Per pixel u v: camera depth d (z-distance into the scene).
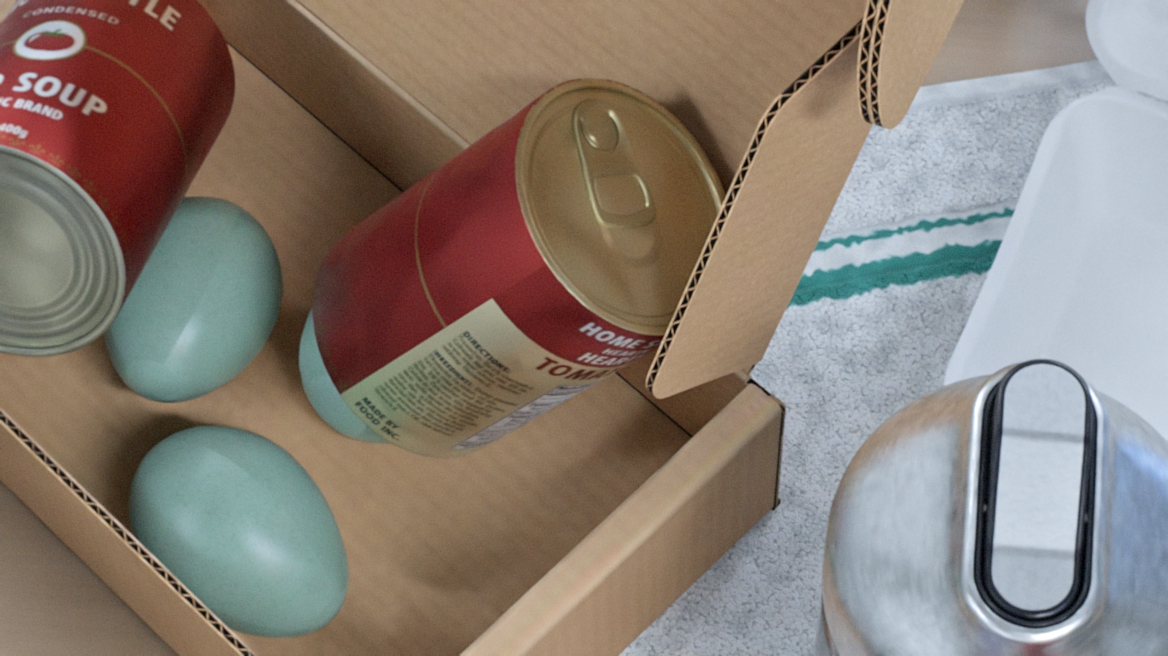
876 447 0.789
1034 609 0.740
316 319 0.909
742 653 0.944
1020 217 0.972
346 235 0.922
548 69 0.924
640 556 0.893
